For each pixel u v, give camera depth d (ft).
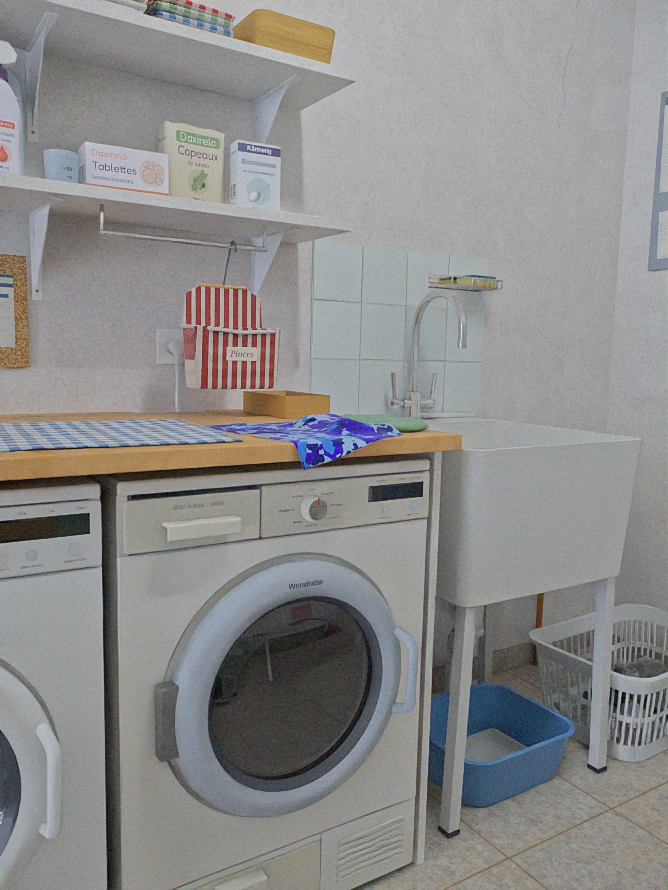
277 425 4.699
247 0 5.633
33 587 3.385
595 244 8.056
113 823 3.896
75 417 4.971
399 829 4.804
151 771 3.814
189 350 5.031
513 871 4.928
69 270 5.183
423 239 6.801
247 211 4.963
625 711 6.163
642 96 7.938
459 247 7.040
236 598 3.838
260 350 5.144
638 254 8.069
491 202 7.186
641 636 7.816
